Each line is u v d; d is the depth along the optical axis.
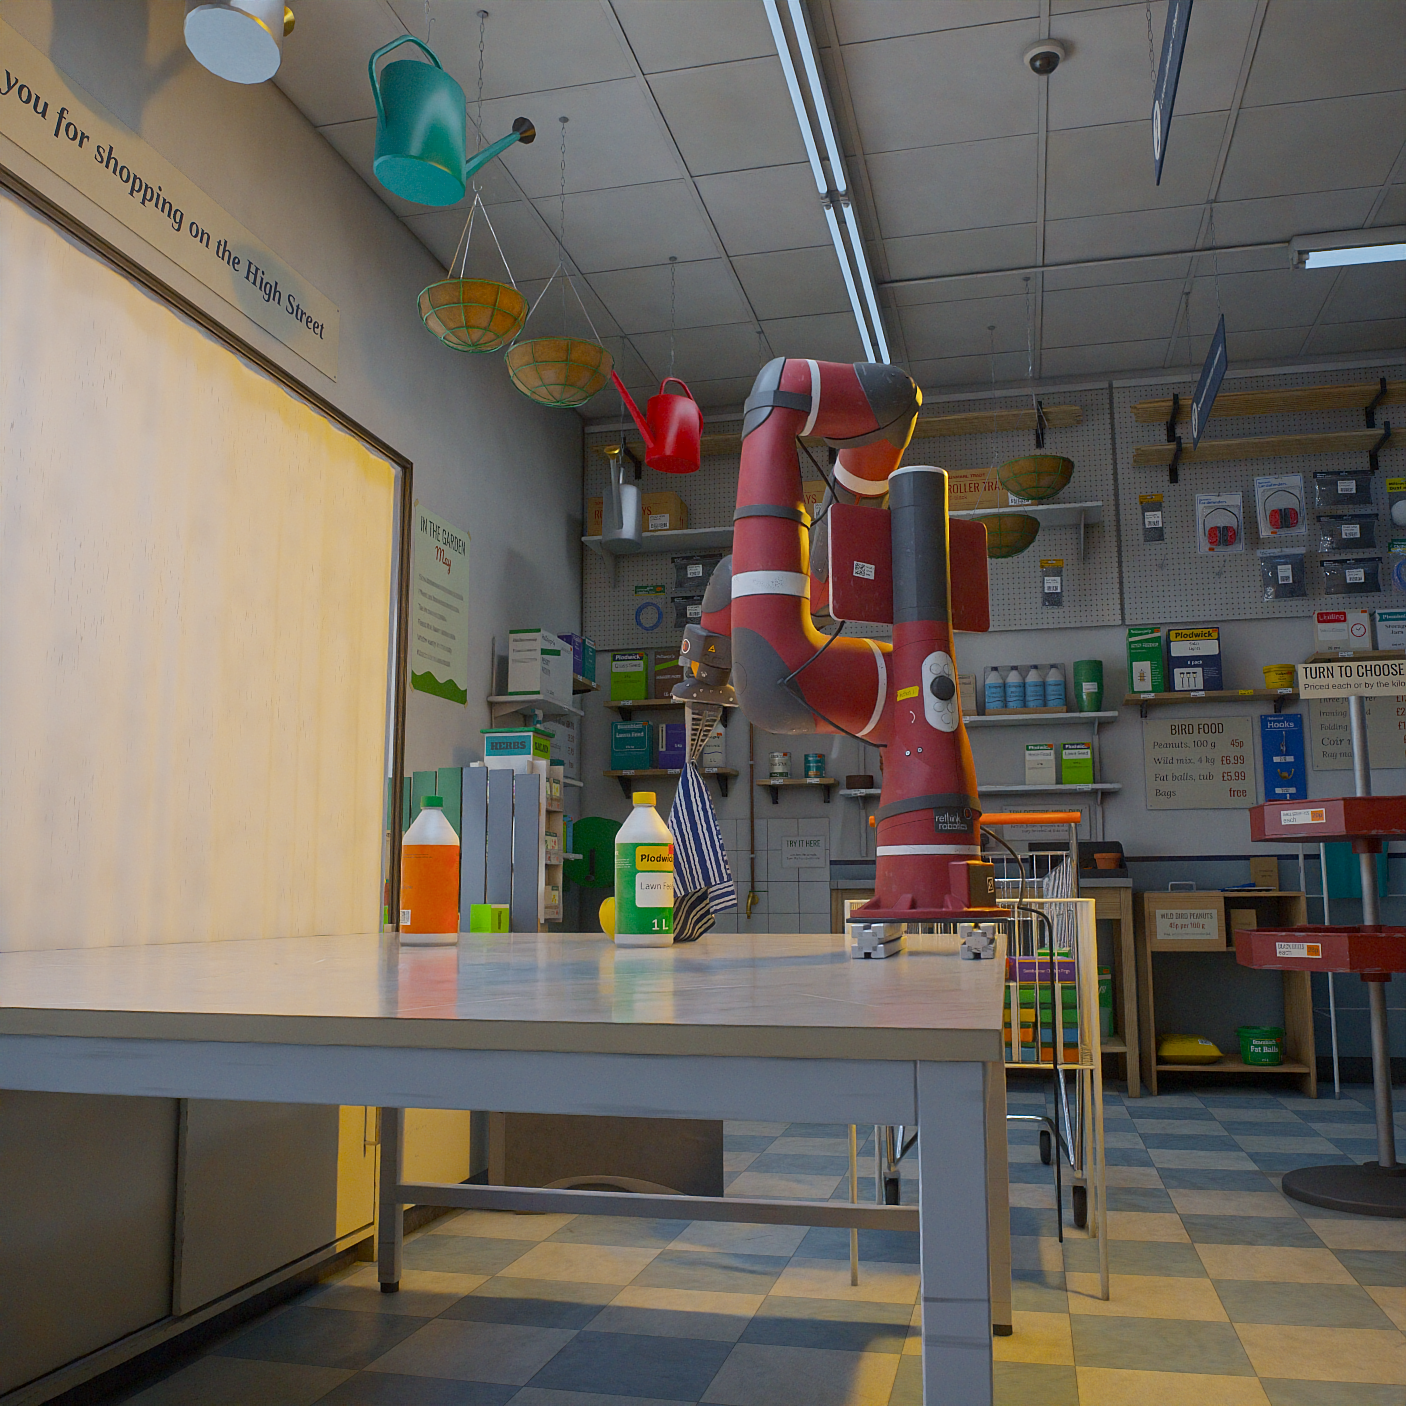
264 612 2.422
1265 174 4.523
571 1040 0.786
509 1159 3.412
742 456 1.809
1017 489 5.159
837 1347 2.364
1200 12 3.680
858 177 4.564
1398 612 5.651
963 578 1.855
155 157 3.413
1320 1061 5.648
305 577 2.580
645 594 6.526
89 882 1.914
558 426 6.489
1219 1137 4.384
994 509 5.998
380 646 2.872
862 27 3.760
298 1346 2.365
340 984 1.123
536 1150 3.419
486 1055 0.807
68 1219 2.028
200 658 2.225
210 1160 2.355
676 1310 2.584
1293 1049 5.533
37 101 2.986
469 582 5.351
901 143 4.349
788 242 5.024
